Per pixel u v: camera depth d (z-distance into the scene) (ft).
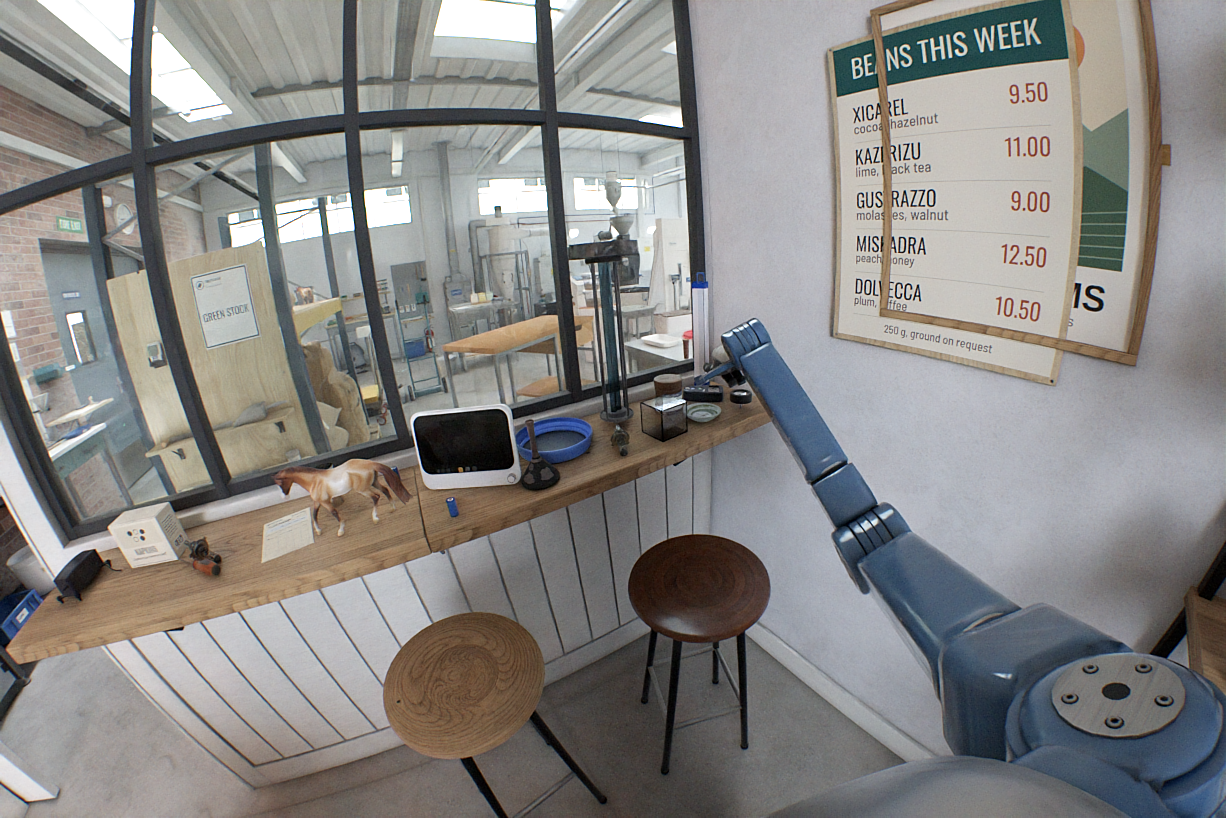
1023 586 1.861
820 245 2.822
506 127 13.116
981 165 1.658
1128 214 1.083
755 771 2.951
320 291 19.074
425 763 3.016
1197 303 0.889
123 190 7.645
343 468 1.916
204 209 14.009
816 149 2.593
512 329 8.877
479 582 3.323
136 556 1.381
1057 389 1.615
